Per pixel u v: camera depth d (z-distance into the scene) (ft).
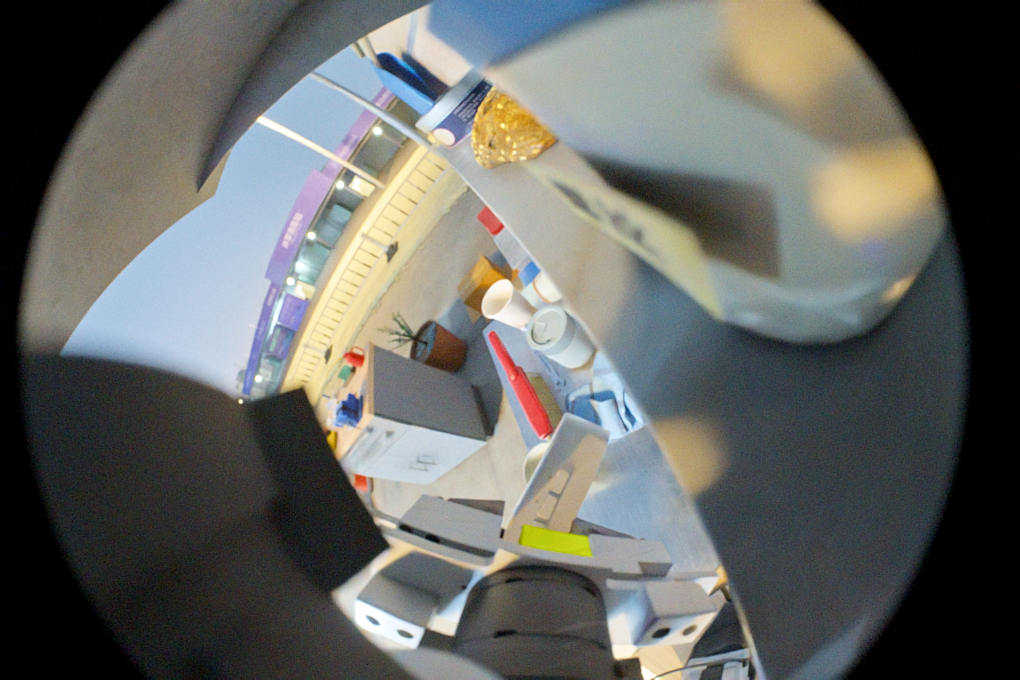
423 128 0.963
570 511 0.560
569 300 0.334
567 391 1.838
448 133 0.953
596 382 1.614
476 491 5.991
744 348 0.179
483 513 0.430
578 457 0.628
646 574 0.334
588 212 0.178
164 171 0.435
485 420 6.445
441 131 0.948
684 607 0.214
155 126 0.245
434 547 0.319
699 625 0.195
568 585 0.255
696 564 0.919
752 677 0.285
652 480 1.263
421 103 3.155
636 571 0.308
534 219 0.439
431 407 5.441
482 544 0.344
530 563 0.291
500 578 0.279
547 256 0.387
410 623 0.248
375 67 2.154
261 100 0.658
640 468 1.333
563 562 0.286
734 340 0.188
